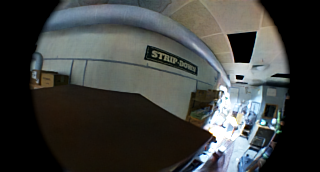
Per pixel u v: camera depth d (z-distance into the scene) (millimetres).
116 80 542
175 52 812
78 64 305
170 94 814
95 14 132
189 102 996
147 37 633
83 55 325
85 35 270
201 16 405
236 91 3014
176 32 483
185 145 84
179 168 121
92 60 389
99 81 462
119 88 560
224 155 586
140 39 603
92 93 263
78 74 320
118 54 525
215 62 877
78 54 282
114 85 536
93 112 118
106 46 451
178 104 888
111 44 473
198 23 549
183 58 880
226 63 1292
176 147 81
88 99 174
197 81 1022
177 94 865
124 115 171
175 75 830
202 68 1130
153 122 168
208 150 636
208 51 706
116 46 502
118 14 239
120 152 50
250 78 1082
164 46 735
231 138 696
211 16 328
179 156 59
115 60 520
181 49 858
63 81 145
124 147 64
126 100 322
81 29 199
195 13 396
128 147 67
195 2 235
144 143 86
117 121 131
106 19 231
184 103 943
